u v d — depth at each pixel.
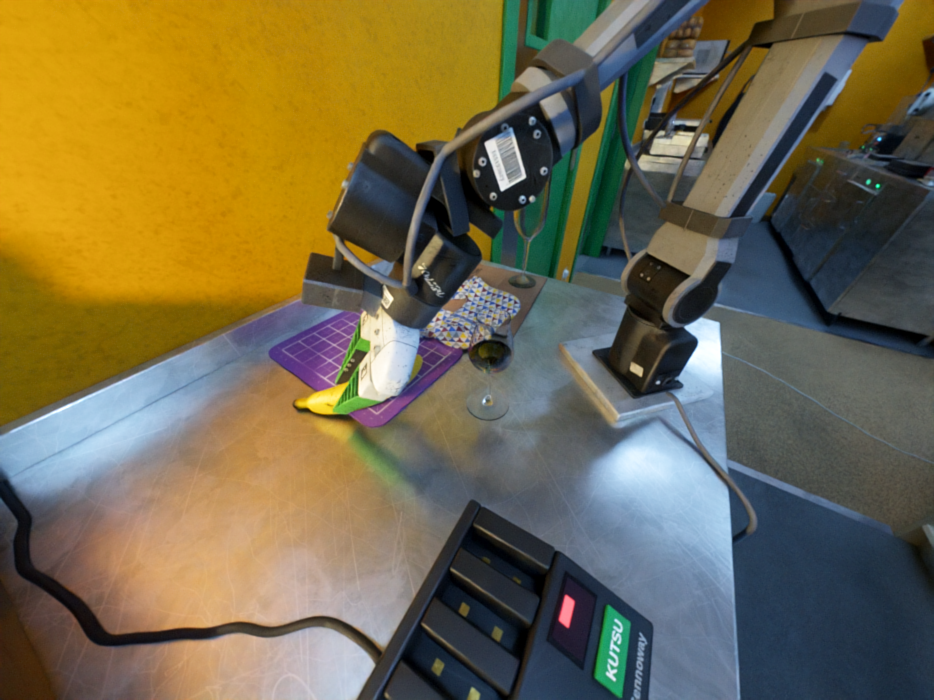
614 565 0.249
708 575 0.246
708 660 0.208
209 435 0.333
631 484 0.303
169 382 0.371
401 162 0.187
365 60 0.462
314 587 0.232
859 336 2.138
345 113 0.464
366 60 0.464
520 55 0.817
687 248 0.306
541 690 0.167
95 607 0.220
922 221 1.764
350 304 0.240
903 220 1.812
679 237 0.314
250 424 0.345
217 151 0.354
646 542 0.263
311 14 0.386
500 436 0.343
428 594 0.193
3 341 0.274
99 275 0.309
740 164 0.263
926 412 1.601
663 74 2.304
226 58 0.334
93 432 0.328
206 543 0.253
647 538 0.266
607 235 3.037
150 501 0.277
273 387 0.390
